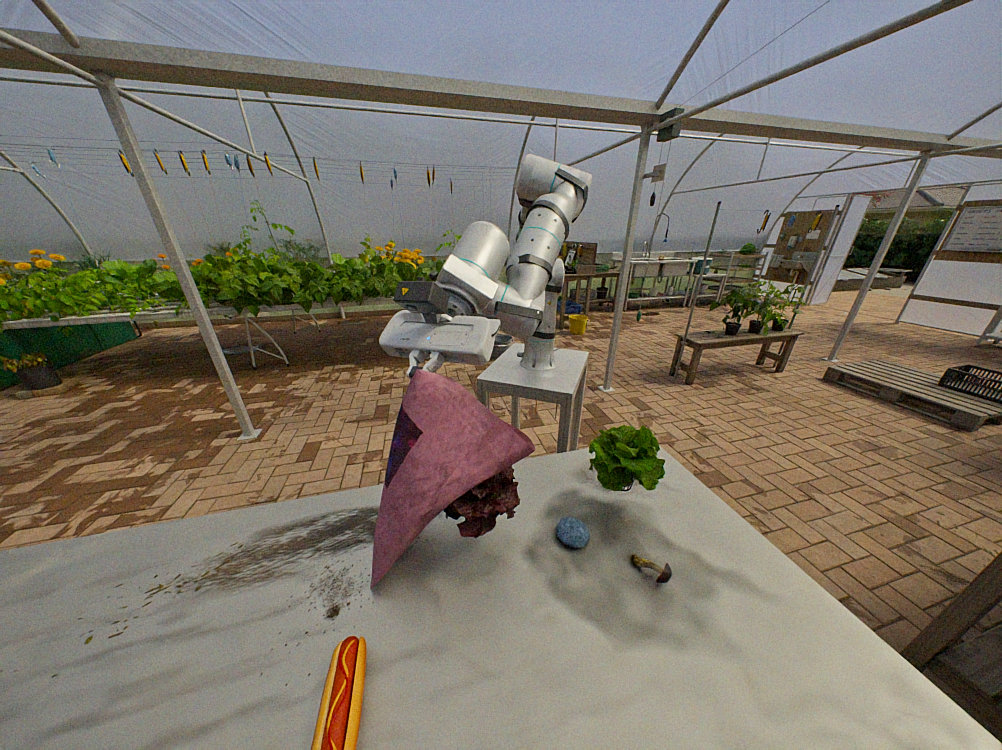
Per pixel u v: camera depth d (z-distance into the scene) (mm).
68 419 2556
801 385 3137
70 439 2311
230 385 2169
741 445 2256
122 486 1886
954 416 2473
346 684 386
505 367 1323
